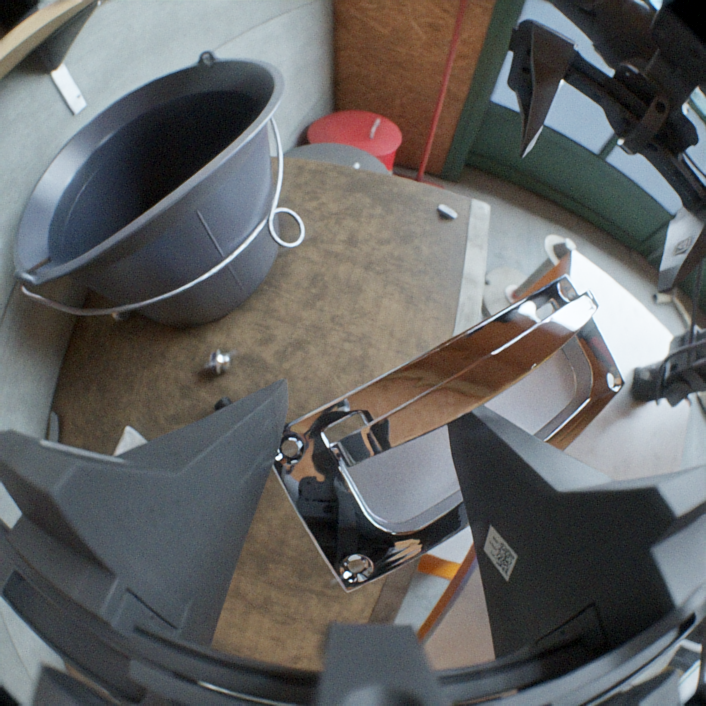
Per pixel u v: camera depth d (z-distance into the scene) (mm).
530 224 1435
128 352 358
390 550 89
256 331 367
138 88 203
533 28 57
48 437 322
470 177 1498
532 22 54
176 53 282
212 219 214
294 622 284
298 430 98
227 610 283
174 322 339
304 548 310
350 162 751
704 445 1133
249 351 361
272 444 85
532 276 1075
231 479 63
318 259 391
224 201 210
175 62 298
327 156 756
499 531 59
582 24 54
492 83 804
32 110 112
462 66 776
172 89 226
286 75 668
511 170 1408
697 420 1181
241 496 68
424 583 1027
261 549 308
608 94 73
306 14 519
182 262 228
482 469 70
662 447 315
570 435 99
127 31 152
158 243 189
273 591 294
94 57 143
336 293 380
